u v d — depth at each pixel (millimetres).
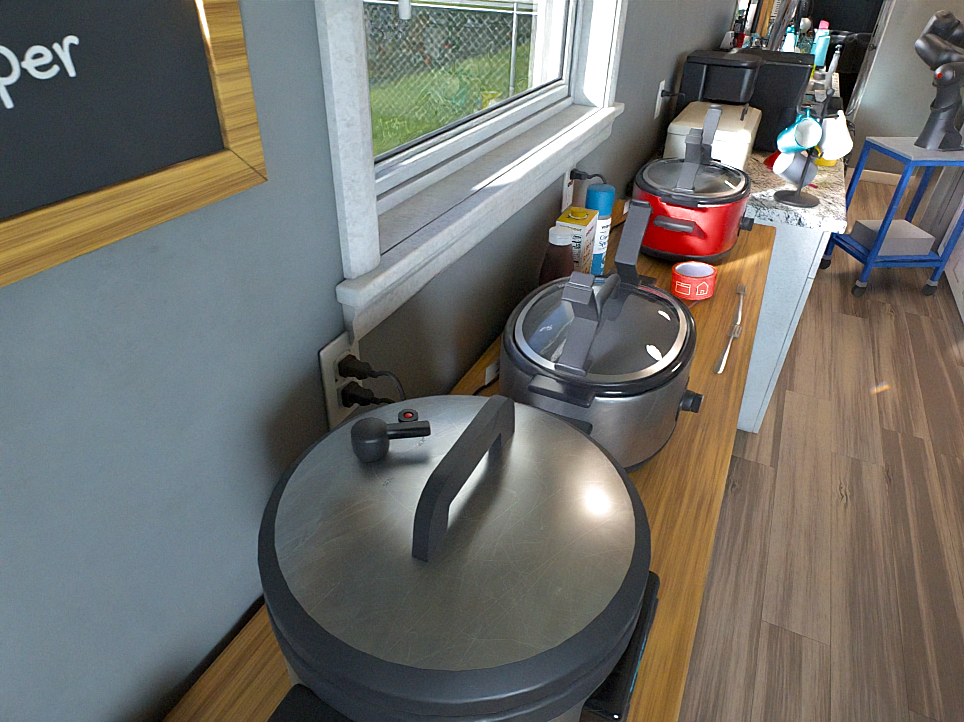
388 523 439
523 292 1313
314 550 432
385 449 491
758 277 1449
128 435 491
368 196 674
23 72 347
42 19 348
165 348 501
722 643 1673
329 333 705
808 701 1550
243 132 491
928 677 1612
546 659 385
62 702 501
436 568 412
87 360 442
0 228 351
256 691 621
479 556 420
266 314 600
